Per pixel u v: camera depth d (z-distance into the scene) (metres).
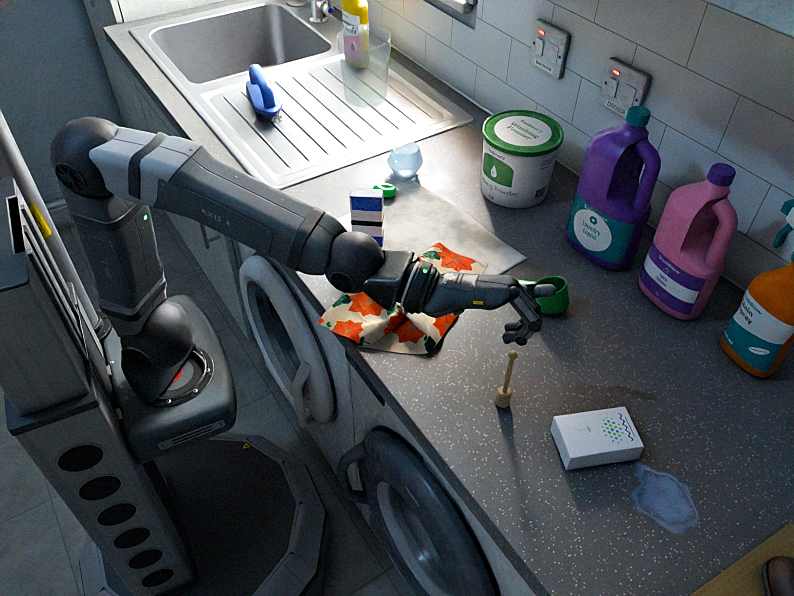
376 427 1.325
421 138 1.407
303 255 0.777
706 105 1.020
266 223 0.763
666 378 0.962
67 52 2.246
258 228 0.769
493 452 0.873
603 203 1.052
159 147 0.775
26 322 0.807
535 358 0.987
